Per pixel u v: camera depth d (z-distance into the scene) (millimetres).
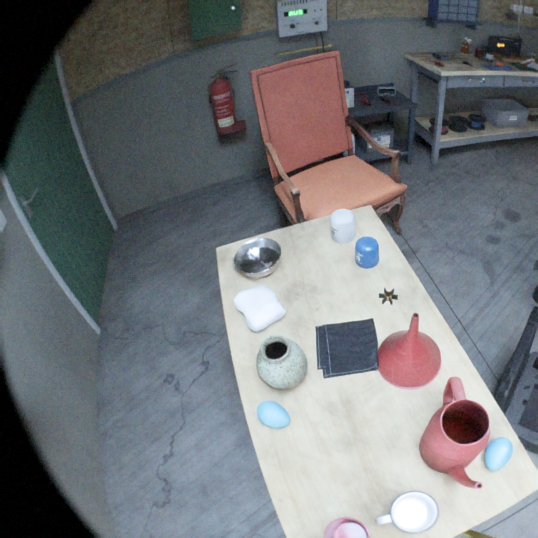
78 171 1788
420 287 1035
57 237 1432
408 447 724
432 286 2121
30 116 1054
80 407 1241
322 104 2062
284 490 639
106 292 1986
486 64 2592
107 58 1616
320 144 2194
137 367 1641
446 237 2409
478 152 3229
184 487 1236
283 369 736
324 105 2074
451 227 2479
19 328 897
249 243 1091
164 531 1047
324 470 680
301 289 1019
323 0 2024
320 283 1036
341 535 575
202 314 1927
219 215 2537
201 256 2243
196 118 2363
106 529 897
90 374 1482
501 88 3318
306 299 995
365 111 2504
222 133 2410
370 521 604
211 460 1358
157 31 1707
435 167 3004
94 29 1380
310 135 2118
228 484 1290
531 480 655
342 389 818
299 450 708
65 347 1292
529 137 3558
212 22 1778
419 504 627
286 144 2053
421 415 777
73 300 1500
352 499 637
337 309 976
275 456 693
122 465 1230
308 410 777
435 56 2614
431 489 656
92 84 1676
